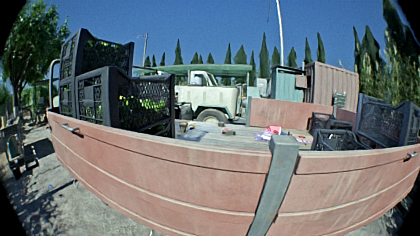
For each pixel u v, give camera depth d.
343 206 0.200
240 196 0.264
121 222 0.899
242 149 0.246
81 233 0.533
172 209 0.303
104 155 0.344
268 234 0.275
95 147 0.351
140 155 0.300
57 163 1.347
